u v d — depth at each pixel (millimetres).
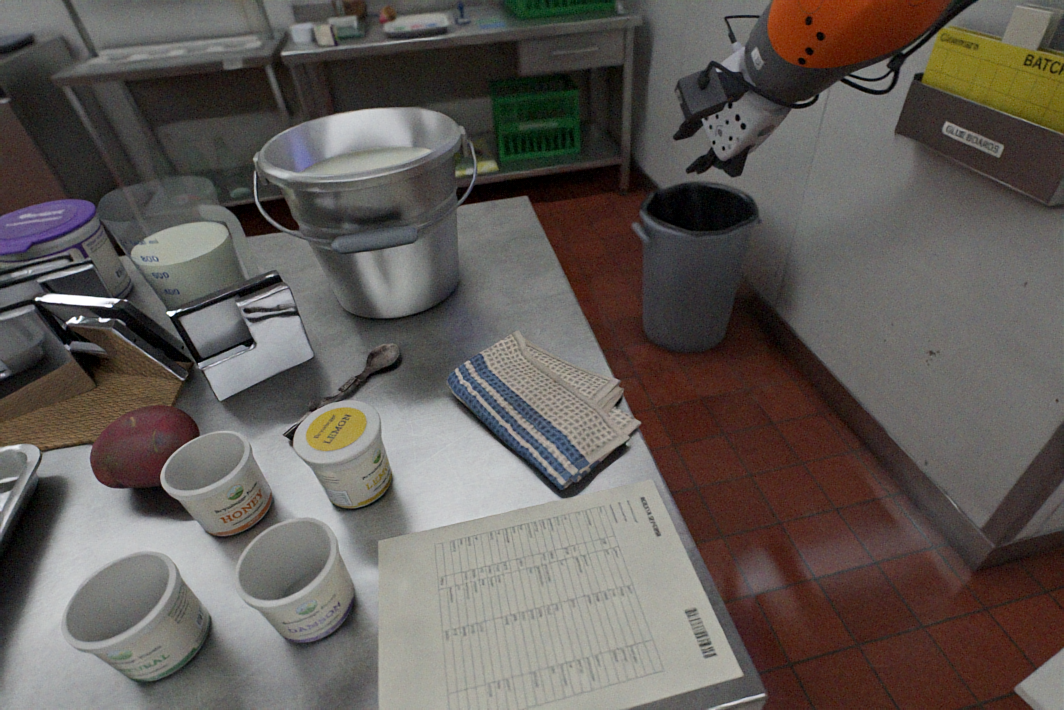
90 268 623
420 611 423
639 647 395
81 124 2515
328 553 435
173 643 385
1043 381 1080
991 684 1140
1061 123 928
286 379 632
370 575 447
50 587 454
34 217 717
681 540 456
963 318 1226
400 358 650
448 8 2741
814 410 1727
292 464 538
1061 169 930
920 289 1324
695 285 1761
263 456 548
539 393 561
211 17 2588
